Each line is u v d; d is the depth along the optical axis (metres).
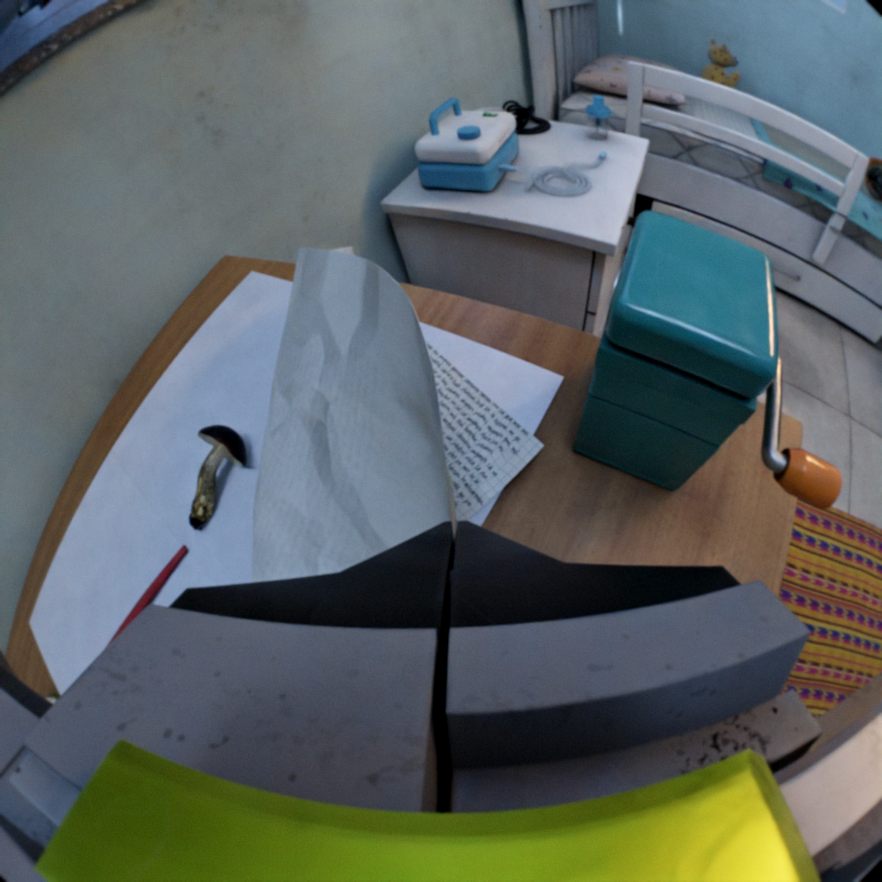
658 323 0.104
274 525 0.177
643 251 0.115
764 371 0.091
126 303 0.309
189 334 0.316
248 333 0.294
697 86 0.547
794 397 0.771
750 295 0.100
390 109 0.496
